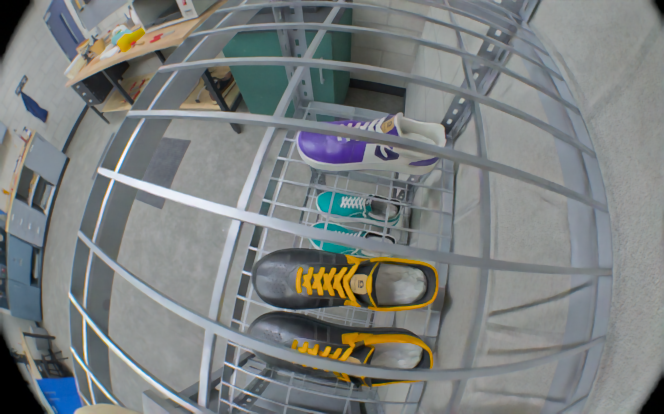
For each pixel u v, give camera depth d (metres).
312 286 0.325
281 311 0.359
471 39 0.425
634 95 0.054
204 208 0.092
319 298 0.323
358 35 1.257
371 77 1.584
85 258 0.090
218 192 1.402
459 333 0.302
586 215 0.118
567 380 0.072
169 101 0.163
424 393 0.320
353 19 1.148
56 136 1.366
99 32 0.933
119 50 0.792
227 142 1.542
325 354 0.277
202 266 1.226
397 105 1.661
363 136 0.105
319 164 0.451
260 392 0.488
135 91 1.568
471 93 0.118
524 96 0.239
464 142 0.459
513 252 0.234
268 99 1.272
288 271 0.345
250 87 1.186
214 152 1.513
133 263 1.196
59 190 1.407
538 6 0.159
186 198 0.093
